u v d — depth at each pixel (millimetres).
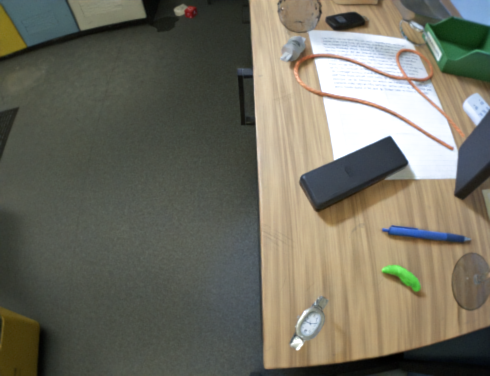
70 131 1600
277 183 411
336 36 522
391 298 345
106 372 1112
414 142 428
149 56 1793
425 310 334
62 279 1277
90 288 1261
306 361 323
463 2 563
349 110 453
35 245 1345
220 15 1926
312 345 330
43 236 1362
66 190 1456
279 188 408
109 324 1198
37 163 1531
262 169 420
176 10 1925
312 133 439
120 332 1185
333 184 384
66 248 1336
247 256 1299
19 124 1660
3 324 873
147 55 1798
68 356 1134
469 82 482
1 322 902
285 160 424
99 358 1136
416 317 332
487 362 521
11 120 1671
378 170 389
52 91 1745
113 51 1843
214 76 1693
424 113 449
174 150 1514
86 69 1795
